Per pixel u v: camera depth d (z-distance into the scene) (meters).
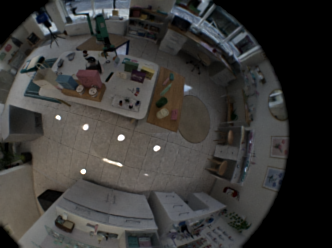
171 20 0.781
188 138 1.648
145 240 0.633
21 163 1.297
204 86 1.722
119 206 1.037
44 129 1.402
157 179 1.595
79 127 1.478
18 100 1.273
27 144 1.340
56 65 0.723
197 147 1.676
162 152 1.602
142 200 1.312
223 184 1.397
